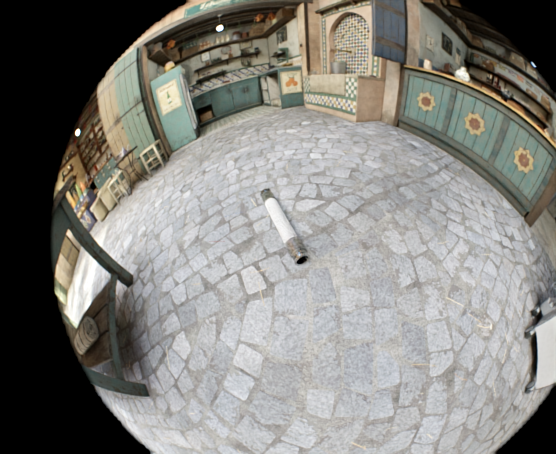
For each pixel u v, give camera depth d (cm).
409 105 137.3
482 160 100.4
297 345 47.0
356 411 32.8
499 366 28.8
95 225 104.3
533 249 60.7
